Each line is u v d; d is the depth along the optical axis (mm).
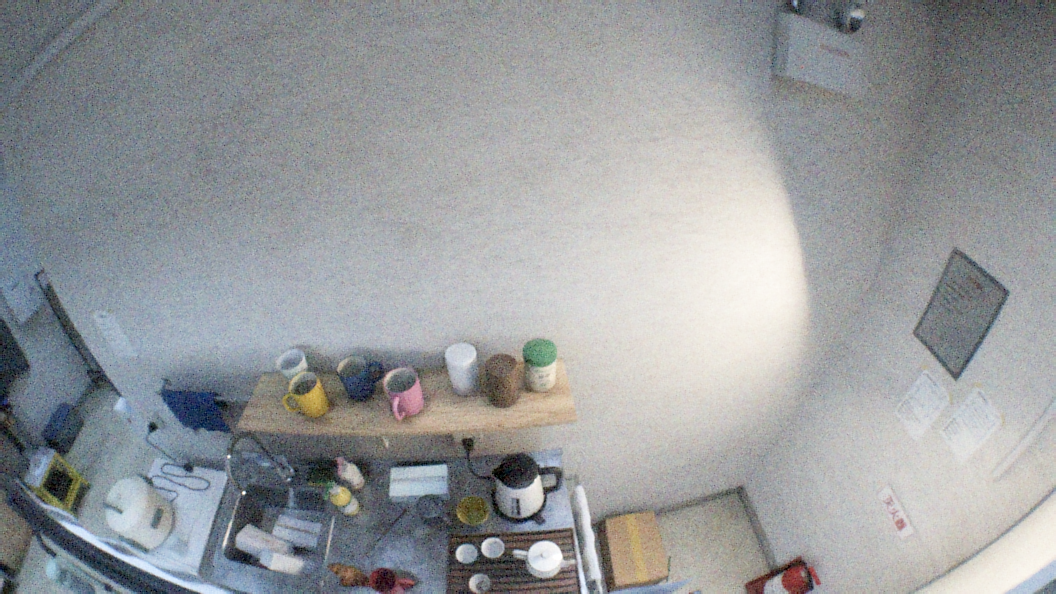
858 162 704
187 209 650
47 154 464
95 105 457
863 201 772
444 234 756
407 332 889
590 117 645
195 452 1206
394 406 760
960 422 524
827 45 498
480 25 540
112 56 412
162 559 749
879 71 558
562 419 810
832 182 737
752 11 520
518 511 1016
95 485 1502
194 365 912
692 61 586
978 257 496
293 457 1173
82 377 2203
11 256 1346
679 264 842
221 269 745
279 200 675
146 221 645
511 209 738
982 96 369
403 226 738
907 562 564
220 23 457
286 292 798
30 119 388
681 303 910
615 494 1519
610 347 971
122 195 594
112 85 449
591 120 648
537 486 999
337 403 855
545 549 853
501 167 689
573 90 615
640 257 823
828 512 1049
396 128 629
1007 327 391
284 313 830
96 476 1569
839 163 707
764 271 877
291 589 802
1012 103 273
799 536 1192
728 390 1155
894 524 686
